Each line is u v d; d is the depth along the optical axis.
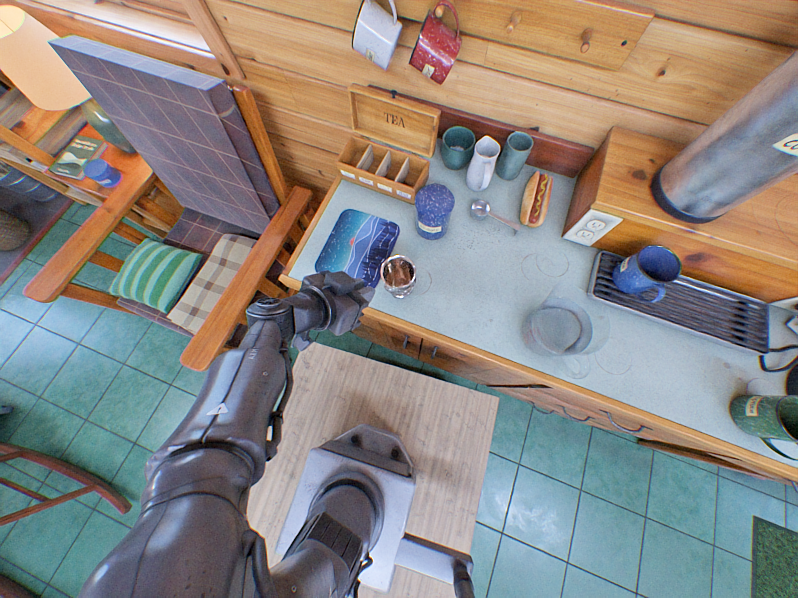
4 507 1.290
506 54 0.553
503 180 0.729
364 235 0.680
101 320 1.550
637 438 1.367
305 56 0.713
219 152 0.858
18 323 1.547
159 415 1.404
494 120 0.678
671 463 1.335
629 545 1.240
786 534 1.246
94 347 1.506
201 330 0.909
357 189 0.722
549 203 0.708
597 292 0.612
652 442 1.300
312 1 0.593
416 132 0.658
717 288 0.619
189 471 0.131
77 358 1.489
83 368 1.474
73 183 1.143
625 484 1.310
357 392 0.688
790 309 0.613
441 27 0.501
